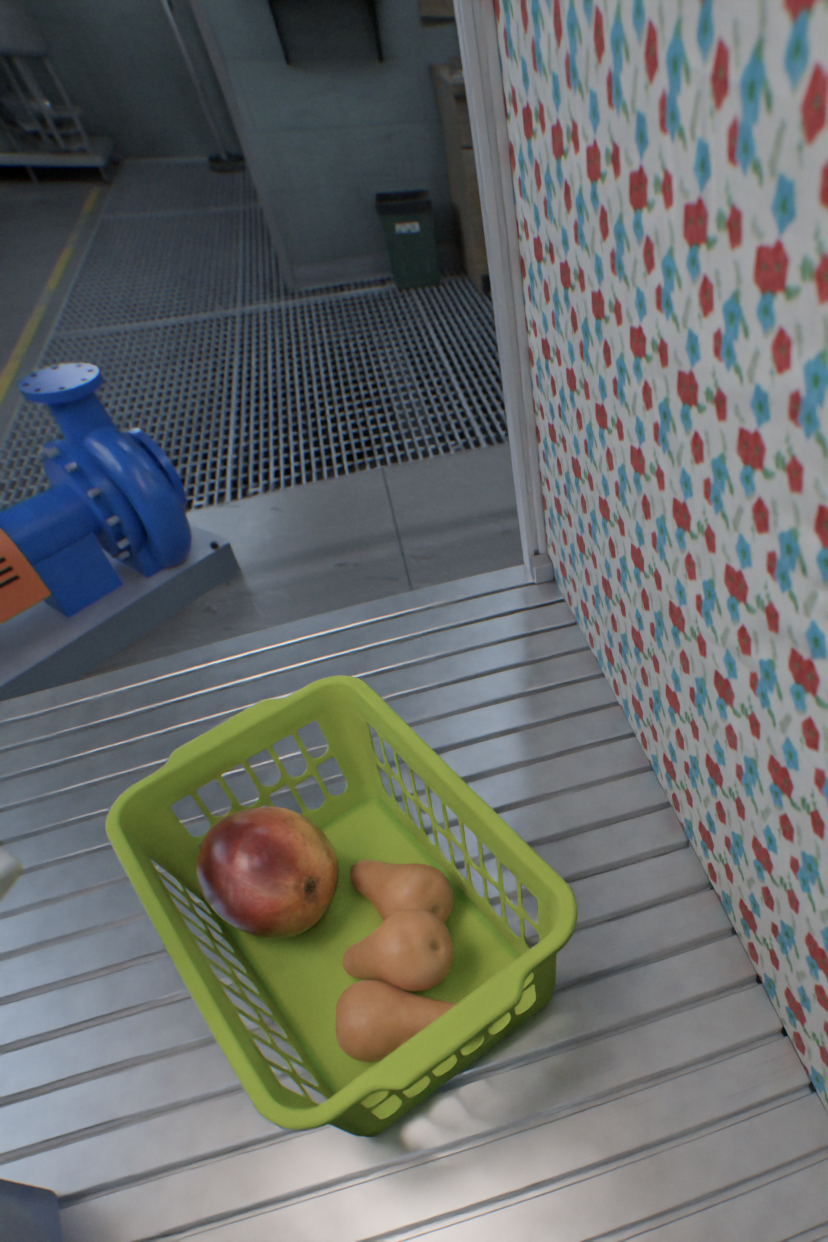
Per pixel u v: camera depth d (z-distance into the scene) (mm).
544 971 581
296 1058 619
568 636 940
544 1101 602
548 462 853
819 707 420
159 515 1926
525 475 905
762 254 328
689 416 460
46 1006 640
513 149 628
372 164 3742
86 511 1911
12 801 786
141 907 705
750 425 392
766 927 612
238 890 579
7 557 1799
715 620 525
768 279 330
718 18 305
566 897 544
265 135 3531
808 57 262
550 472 858
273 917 600
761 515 414
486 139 627
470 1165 571
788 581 409
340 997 591
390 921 601
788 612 421
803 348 323
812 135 272
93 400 1817
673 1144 594
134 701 881
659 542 584
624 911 714
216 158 6167
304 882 615
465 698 875
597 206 489
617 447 608
